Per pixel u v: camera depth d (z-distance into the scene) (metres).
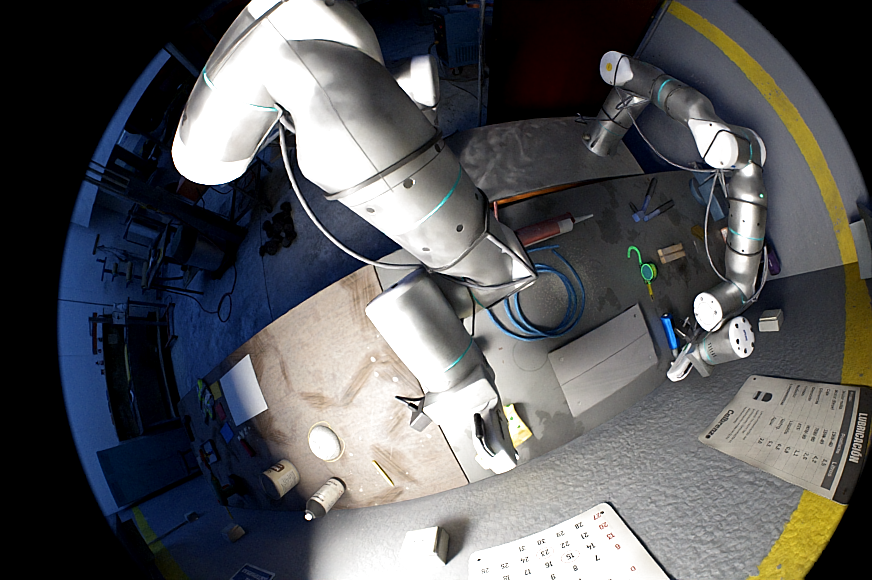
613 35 0.433
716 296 0.352
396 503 0.607
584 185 0.647
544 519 0.370
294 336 0.627
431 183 0.160
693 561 0.106
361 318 0.629
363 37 0.060
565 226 0.588
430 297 0.276
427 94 0.304
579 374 0.601
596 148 0.652
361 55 0.071
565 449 0.598
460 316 0.367
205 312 1.536
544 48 0.594
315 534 0.455
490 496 0.523
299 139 0.098
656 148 1.024
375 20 1.788
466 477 0.614
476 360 0.314
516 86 0.869
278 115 0.085
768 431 0.172
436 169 0.156
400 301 0.256
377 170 0.130
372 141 0.111
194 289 1.549
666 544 0.167
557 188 0.693
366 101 0.091
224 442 0.607
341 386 0.621
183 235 0.864
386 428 0.617
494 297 0.345
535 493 0.469
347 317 0.629
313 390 0.621
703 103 0.164
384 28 1.744
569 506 0.377
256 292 1.541
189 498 0.586
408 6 1.827
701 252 0.639
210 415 0.593
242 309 1.536
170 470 0.821
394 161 0.131
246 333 1.527
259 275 1.547
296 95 0.070
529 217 0.640
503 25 0.445
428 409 0.290
